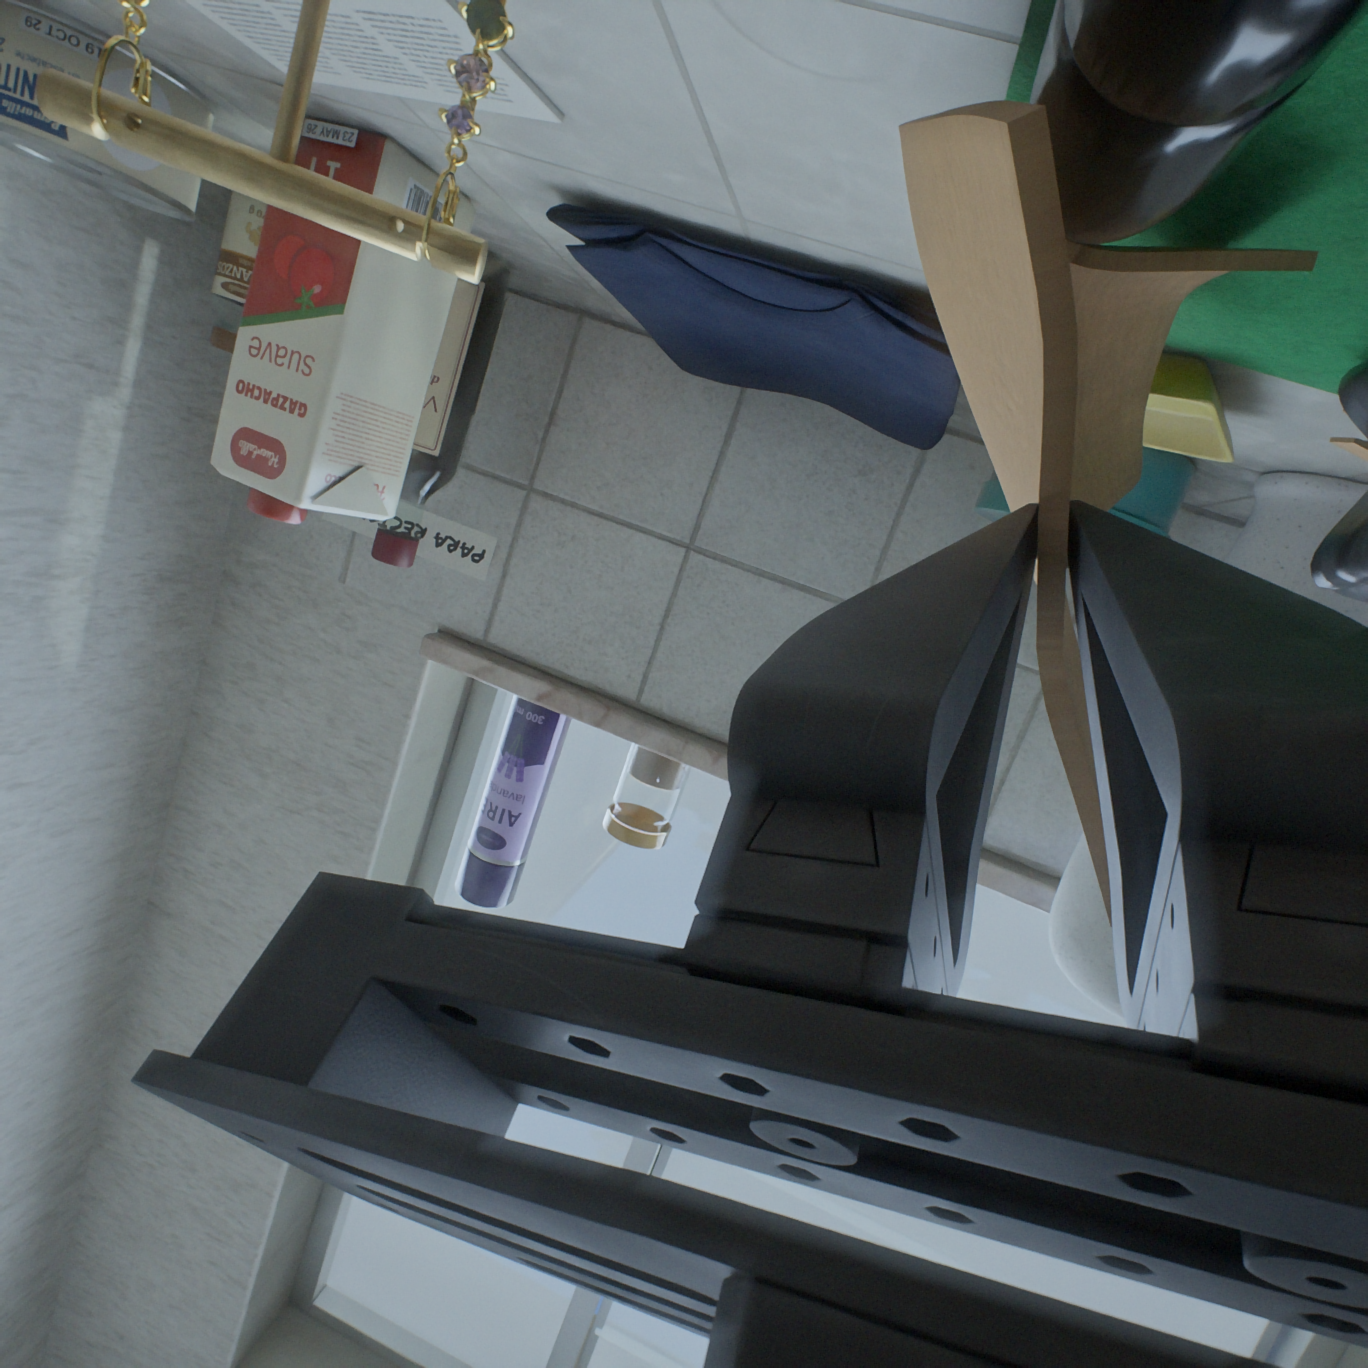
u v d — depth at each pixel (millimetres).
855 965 66
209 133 120
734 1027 65
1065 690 134
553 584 695
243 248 551
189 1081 66
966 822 104
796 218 315
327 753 773
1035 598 613
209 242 636
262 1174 853
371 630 747
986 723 111
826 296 369
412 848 854
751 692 80
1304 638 73
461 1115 91
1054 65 124
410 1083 84
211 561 755
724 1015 66
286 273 413
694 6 204
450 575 714
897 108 217
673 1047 66
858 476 630
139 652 716
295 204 123
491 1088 96
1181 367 308
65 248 540
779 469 642
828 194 284
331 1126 56
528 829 749
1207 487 511
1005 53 181
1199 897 61
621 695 702
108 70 391
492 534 701
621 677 692
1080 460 279
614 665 692
